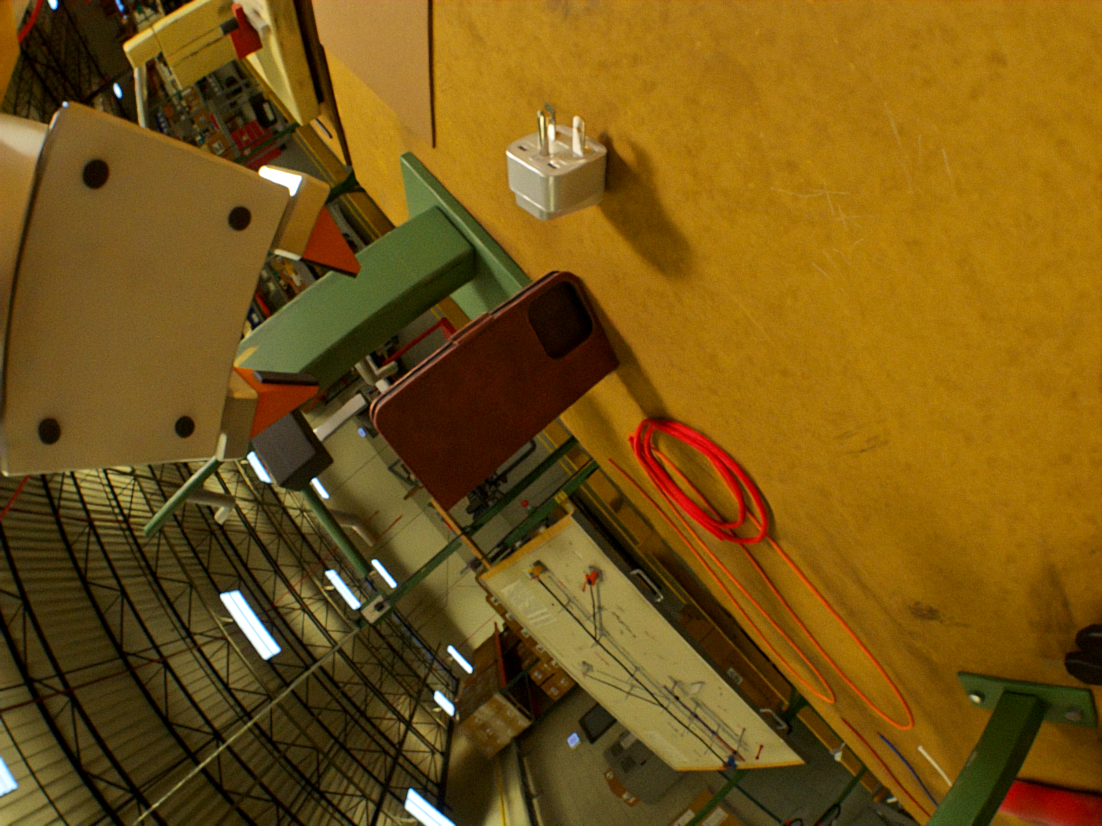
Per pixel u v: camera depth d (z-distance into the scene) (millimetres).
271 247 106
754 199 152
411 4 193
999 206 83
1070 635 123
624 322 281
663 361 276
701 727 1826
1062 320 84
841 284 146
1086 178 57
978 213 90
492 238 339
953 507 159
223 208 80
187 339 86
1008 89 61
